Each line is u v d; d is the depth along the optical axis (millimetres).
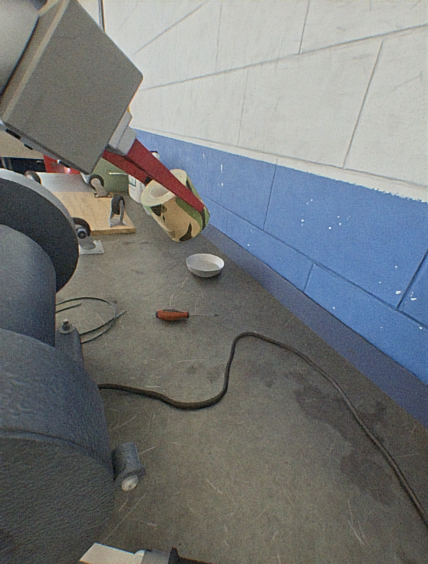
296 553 288
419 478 370
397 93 416
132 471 160
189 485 331
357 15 452
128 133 157
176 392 444
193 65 998
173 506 311
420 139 397
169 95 1250
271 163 694
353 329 545
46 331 243
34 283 264
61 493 138
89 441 141
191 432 388
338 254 552
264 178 727
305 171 598
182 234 261
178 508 309
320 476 357
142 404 418
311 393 475
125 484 158
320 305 614
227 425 404
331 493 342
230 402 439
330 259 571
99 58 122
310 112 564
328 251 573
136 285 716
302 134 591
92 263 792
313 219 597
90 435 144
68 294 644
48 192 425
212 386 463
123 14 1765
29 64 110
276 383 485
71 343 414
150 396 431
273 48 631
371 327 509
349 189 510
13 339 144
